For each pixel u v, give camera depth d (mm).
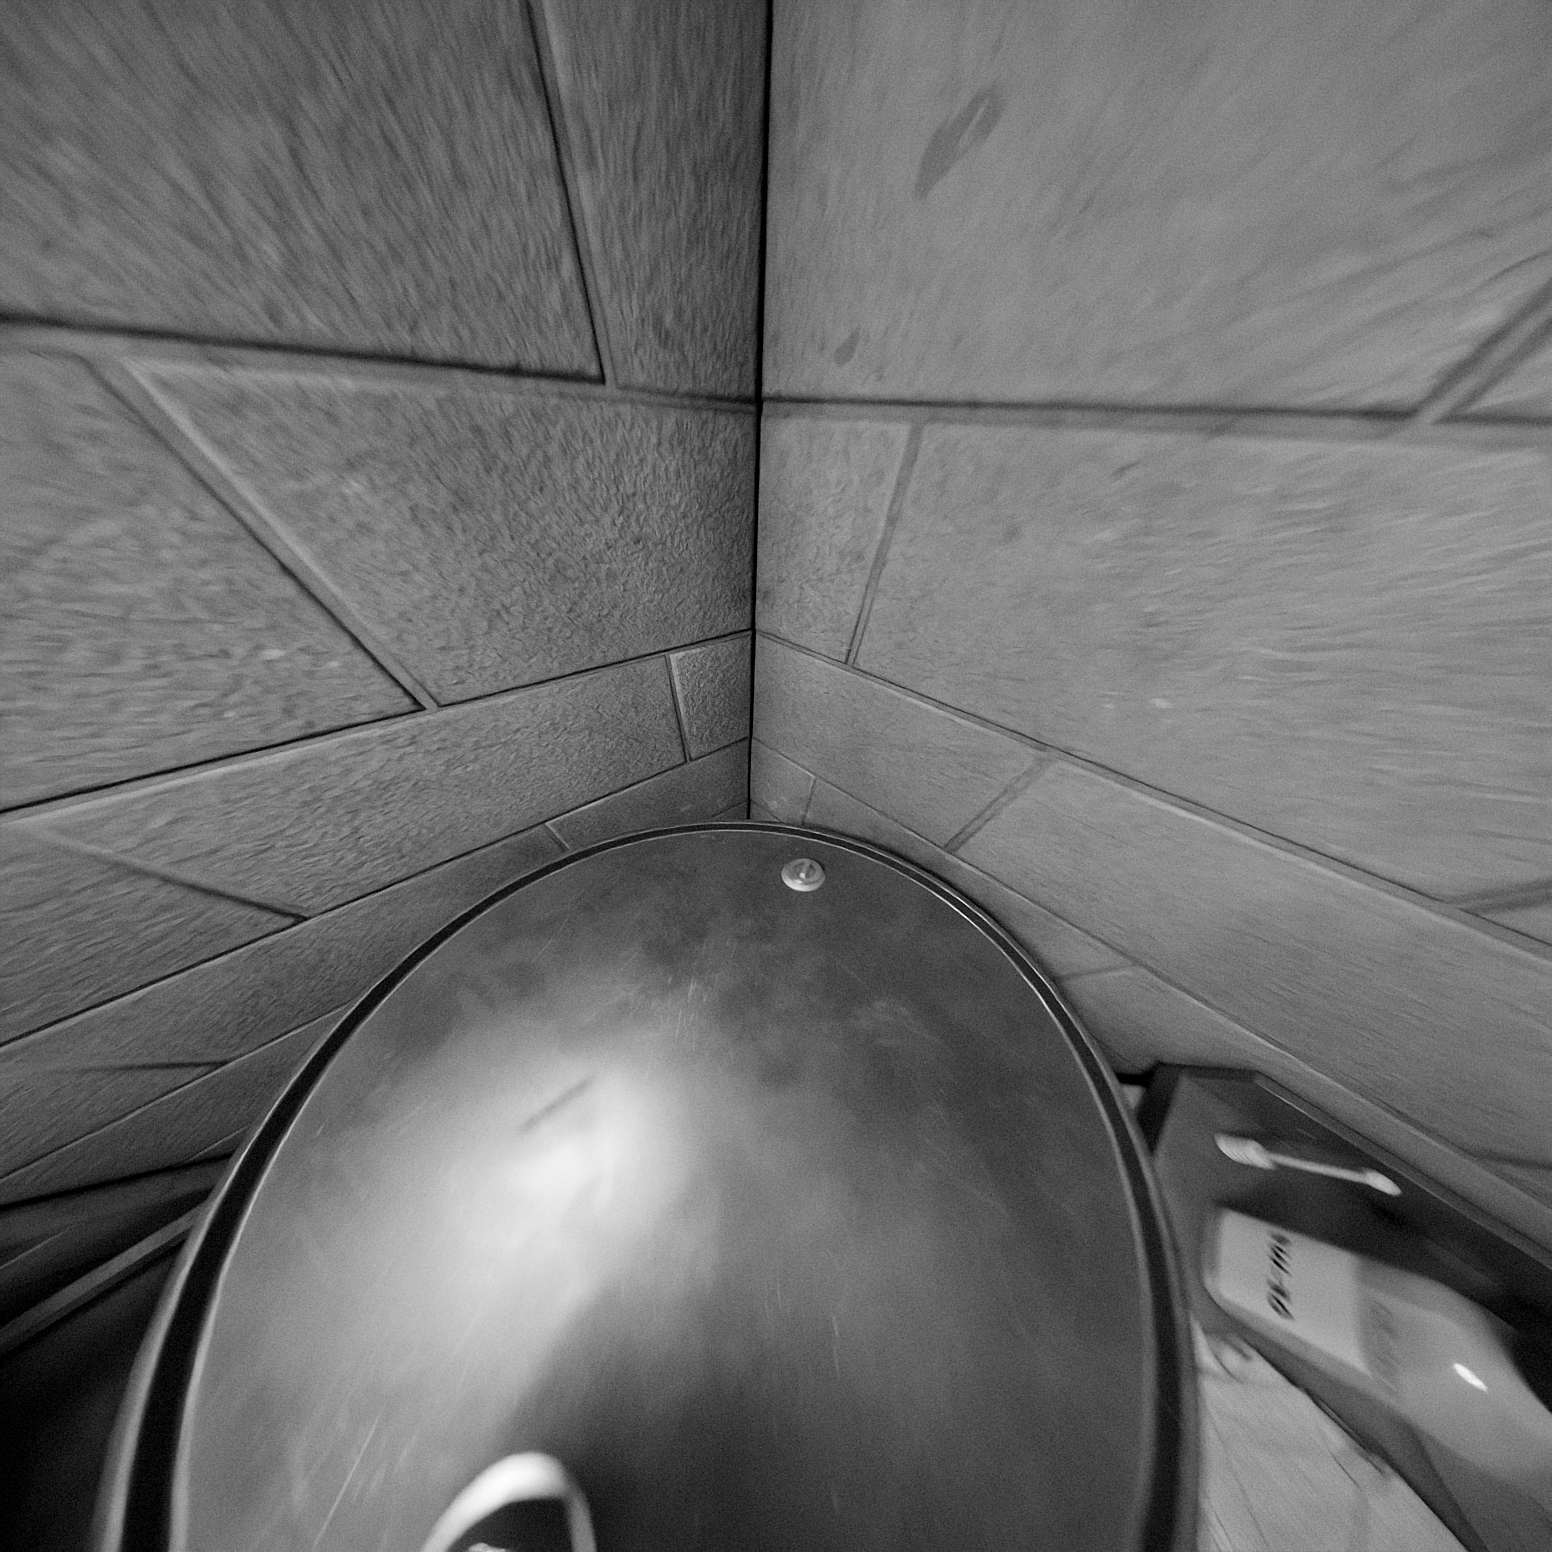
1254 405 153
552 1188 241
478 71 145
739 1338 205
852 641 357
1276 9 113
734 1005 322
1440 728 169
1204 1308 280
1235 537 175
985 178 162
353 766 285
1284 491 160
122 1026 317
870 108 171
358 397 178
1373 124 114
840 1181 250
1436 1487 235
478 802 374
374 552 215
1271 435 155
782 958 353
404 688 272
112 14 110
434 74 141
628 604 326
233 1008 369
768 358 258
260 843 283
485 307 182
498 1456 179
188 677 206
